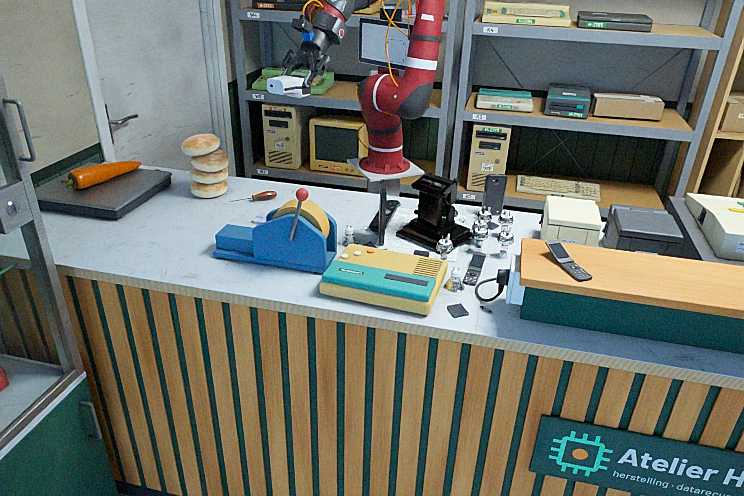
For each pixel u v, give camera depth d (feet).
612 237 4.774
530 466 4.470
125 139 7.332
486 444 4.542
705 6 8.371
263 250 4.578
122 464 5.830
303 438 4.992
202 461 5.525
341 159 9.691
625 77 9.153
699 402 3.871
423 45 6.302
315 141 9.677
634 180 9.867
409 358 4.296
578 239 4.683
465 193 9.310
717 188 8.763
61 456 4.707
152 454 5.628
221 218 5.406
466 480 4.750
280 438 5.064
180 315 4.659
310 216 4.425
